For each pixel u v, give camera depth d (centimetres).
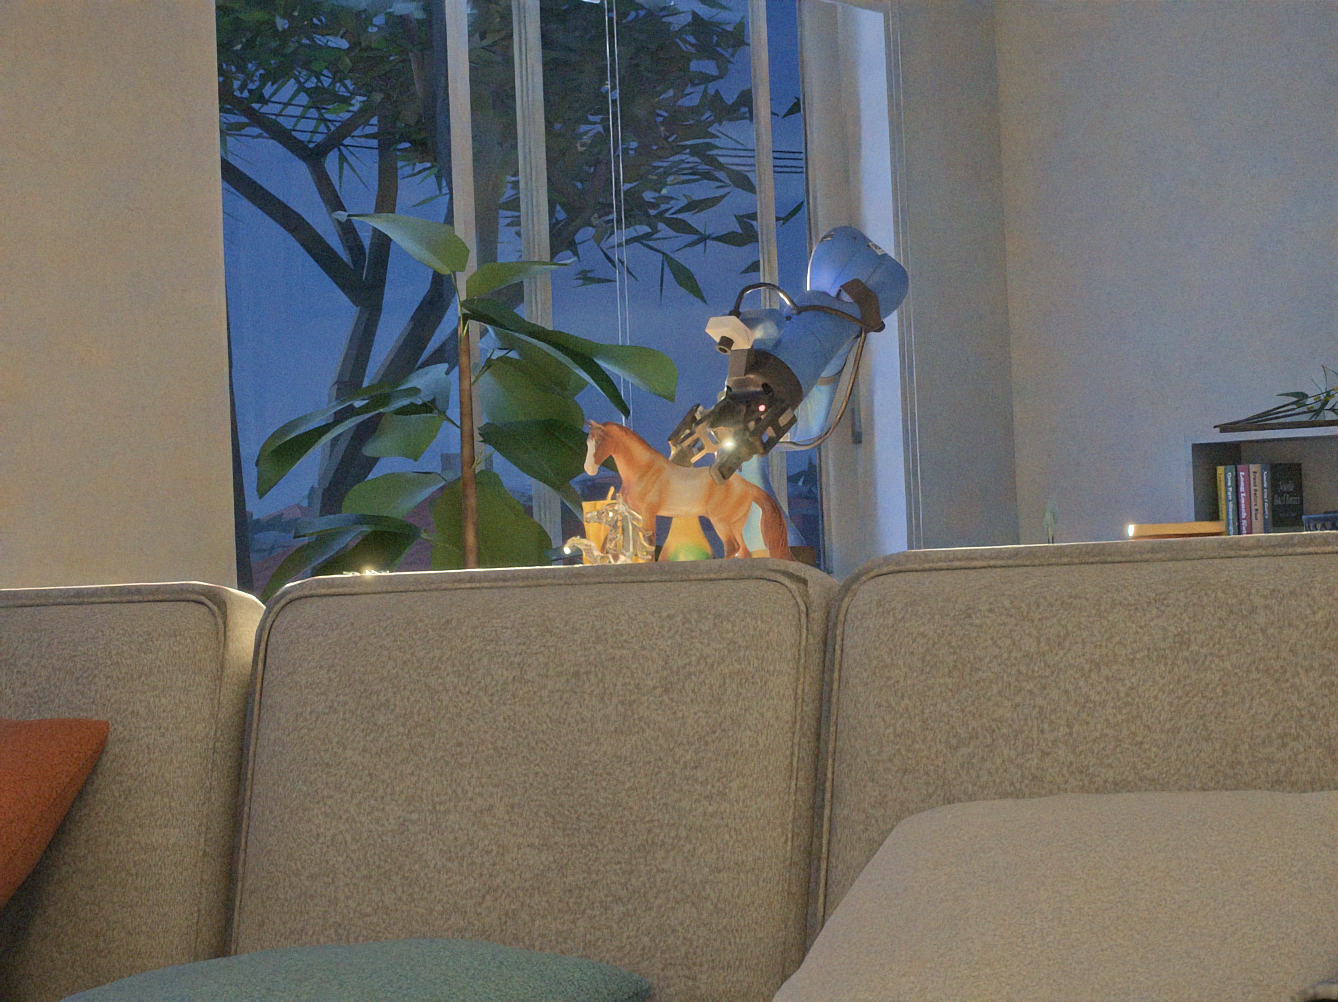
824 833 257.9
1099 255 818.0
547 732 269.7
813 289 358.1
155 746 293.6
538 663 271.3
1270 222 793.4
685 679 264.4
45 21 549.7
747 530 378.9
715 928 258.6
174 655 295.4
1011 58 830.2
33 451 543.5
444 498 559.5
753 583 265.6
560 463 521.4
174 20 576.7
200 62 582.0
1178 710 241.0
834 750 259.2
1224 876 218.0
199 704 294.1
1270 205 793.3
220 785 292.4
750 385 345.0
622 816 265.0
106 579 556.8
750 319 344.0
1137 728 242.0
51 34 550.8
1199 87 802.8
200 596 297.6
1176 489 807.7
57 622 304.1
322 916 278.5
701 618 265.3
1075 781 244.1
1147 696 242.0
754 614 263.4
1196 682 240.7
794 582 265.2
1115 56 814.8
